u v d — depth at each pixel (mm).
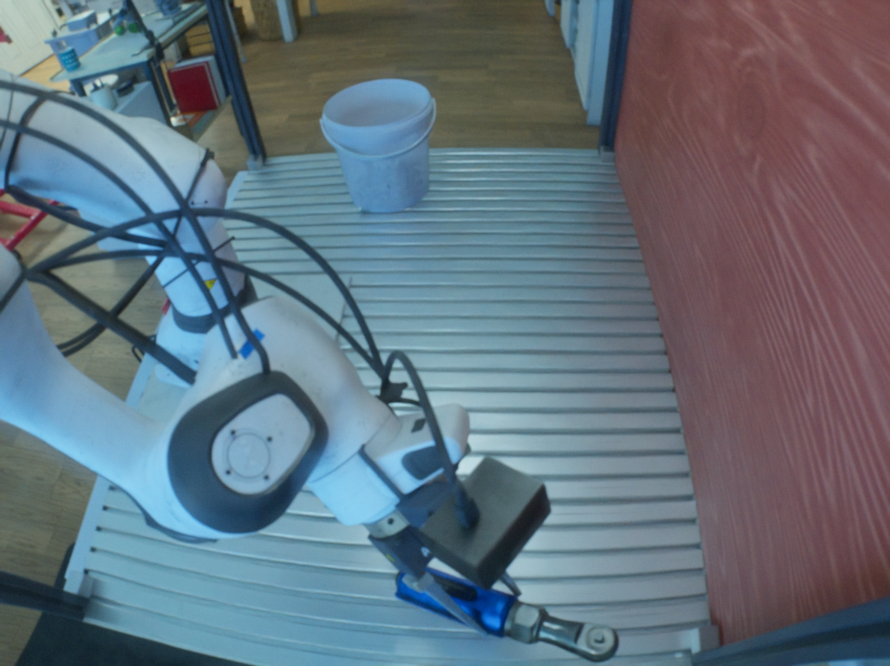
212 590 566
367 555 598
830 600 306
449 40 3789
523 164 1087
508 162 1098
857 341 308
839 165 319
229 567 587
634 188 931
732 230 527
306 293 863
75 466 1611
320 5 4817
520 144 2716
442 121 2915
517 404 723
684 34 605
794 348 401
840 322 331
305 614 551
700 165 608
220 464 285
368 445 368
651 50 756
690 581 548
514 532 283
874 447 282
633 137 916
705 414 603
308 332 371
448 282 876
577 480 658
